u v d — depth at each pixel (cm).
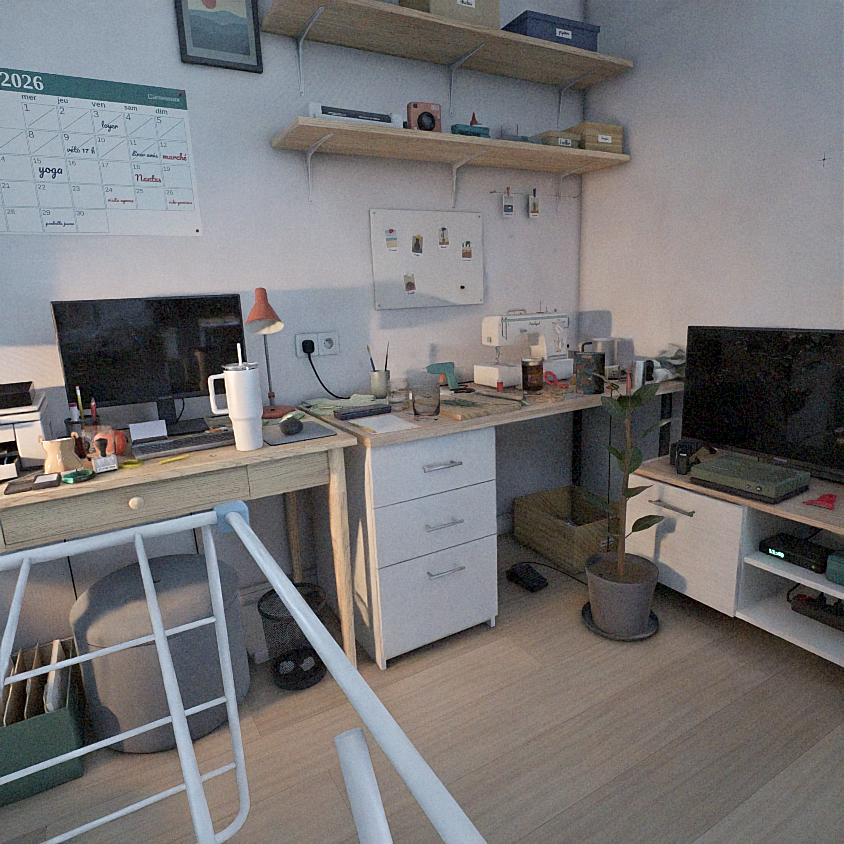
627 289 239.8
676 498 183.9
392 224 209.6
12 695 137.0
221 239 182.0
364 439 153.8
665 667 167.1
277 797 129.1
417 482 164.0
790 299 184.7
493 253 235.5
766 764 131.8
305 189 192.6
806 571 159.1
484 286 236.1
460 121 217.3
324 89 189.9
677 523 185.0
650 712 149.7
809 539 178.5
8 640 32.8
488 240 233.1
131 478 126.7
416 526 166.5
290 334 198.7
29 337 161.1
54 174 157.1
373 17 171.4
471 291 232.1
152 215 170.8
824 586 151.1
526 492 268.4
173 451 142.2
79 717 146.9
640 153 224.6
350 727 149.3
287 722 152.0
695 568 181.6
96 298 167.6
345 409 180.0
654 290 228.5
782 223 183.4
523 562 234.8
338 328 207.2
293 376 201.8
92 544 46.0
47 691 135.4
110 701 139.7
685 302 217.4
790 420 176.4
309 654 179.7
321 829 120.8
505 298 242.5
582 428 274.7
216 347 170.9
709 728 143.4
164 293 176.5
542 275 250.5
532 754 137.9
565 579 220.4
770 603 176.5
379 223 207.0
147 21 162.0
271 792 130.5
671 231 218.1
